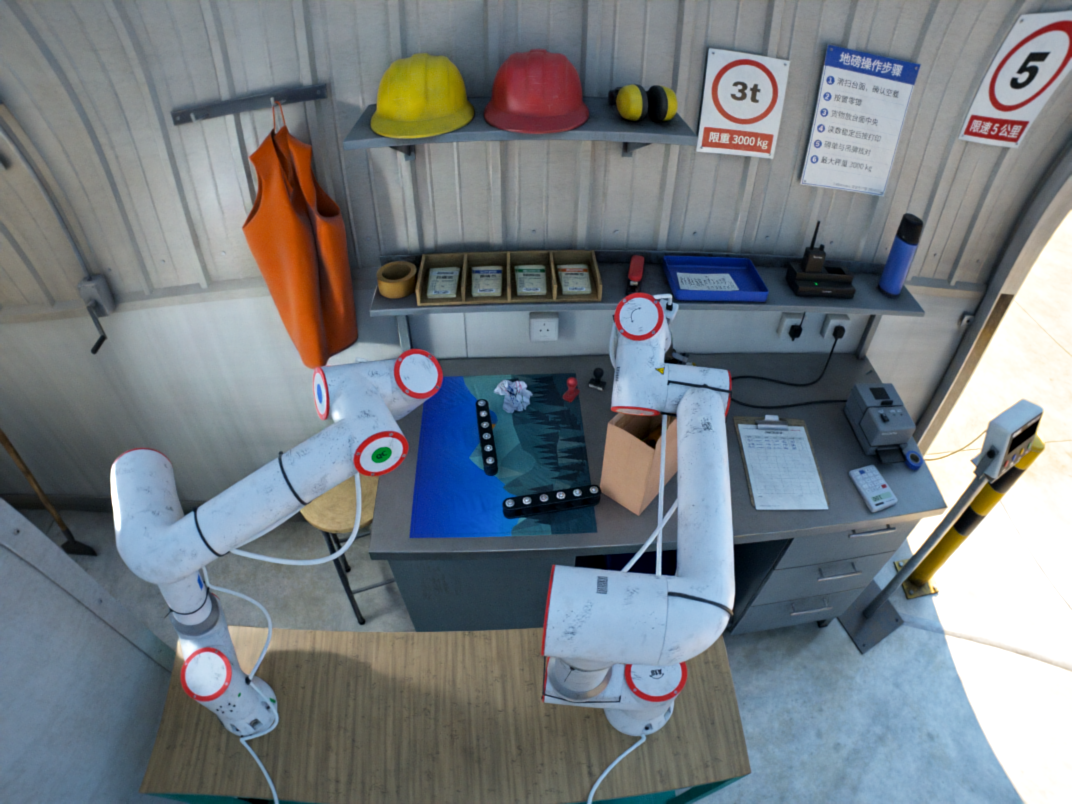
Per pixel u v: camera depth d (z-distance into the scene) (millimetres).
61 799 869
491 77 1245
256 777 971
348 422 780
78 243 1413
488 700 1146
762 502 1453
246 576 2212
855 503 1447
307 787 971
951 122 1307
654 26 1176
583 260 1576
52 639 864
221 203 1411
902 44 1164
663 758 1050
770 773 1682
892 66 1192
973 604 2091
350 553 2330
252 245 1379
